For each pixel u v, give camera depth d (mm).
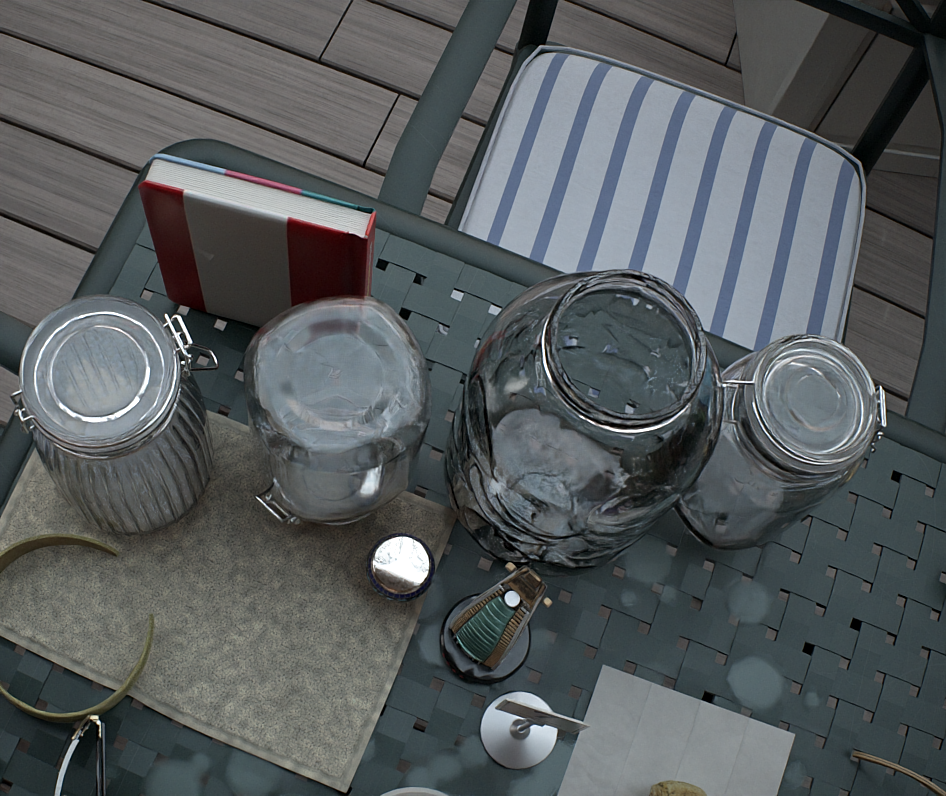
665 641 1002
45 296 1853
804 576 1022
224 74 1983
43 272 1864
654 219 1401
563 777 963
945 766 975
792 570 1024
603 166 1417
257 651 980
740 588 1015
